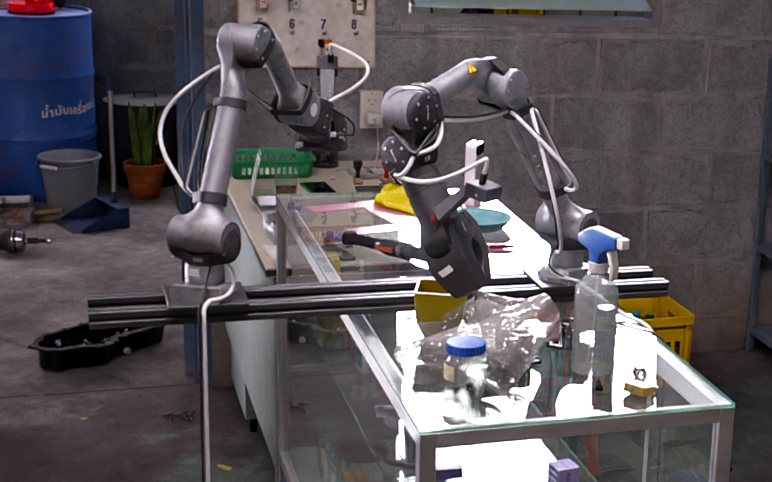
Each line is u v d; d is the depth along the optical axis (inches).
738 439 183.39
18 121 271.69
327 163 184.01
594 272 92.49
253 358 159.03
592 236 92.27
